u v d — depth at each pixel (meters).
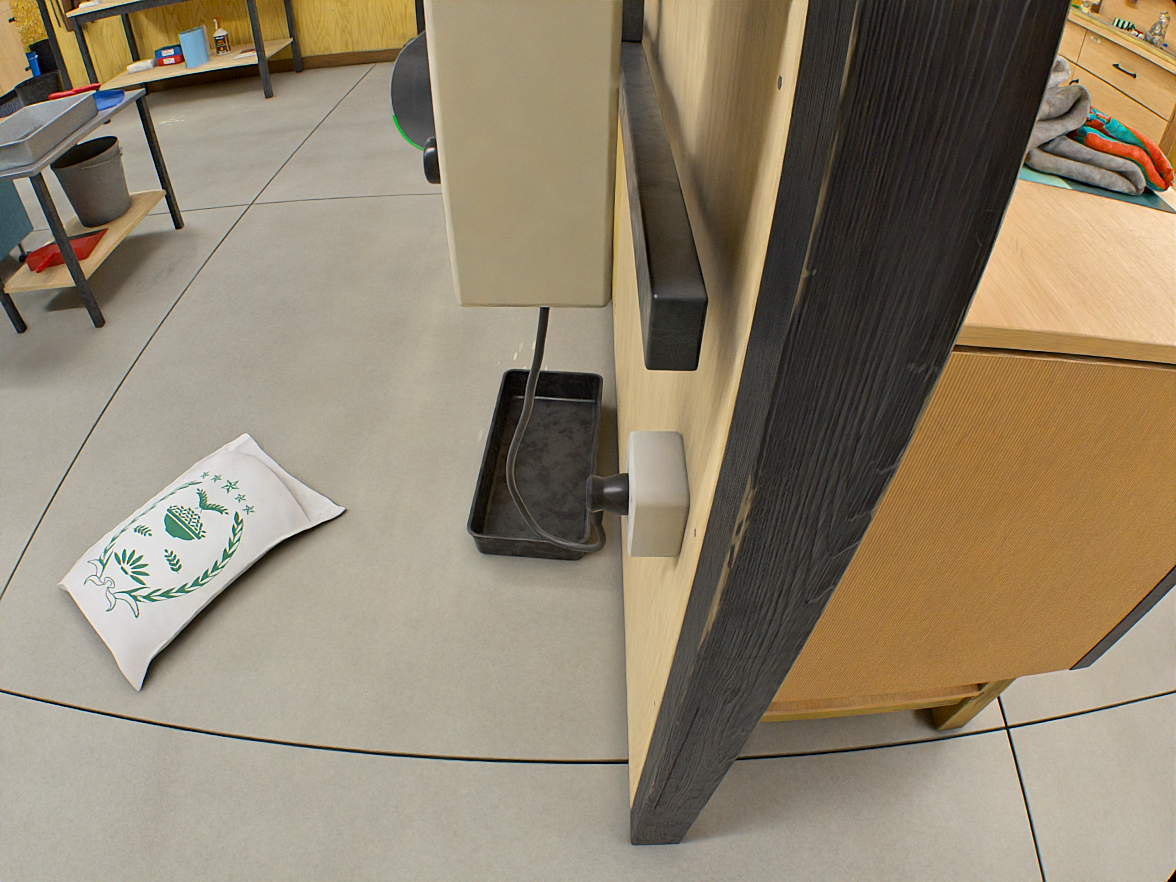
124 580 1.174
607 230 0.315
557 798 1.034
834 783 1.045
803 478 0.335
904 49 0.186
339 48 3.805
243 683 1.142
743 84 0.335
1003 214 0.226
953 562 0.576
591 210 0.306
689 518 0.528
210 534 1.275
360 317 1.922
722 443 0.407
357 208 2.408
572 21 0.243
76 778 0.965
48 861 0.850
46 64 4.836
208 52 3.507
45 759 0.978
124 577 1.178
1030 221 0.502
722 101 0.391
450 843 0.973
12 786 0.929
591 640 1.241
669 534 0.552
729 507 0.384
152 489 1.453
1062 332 0.387
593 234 0.315
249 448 1.533
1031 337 0.390
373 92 3.421
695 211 0.503
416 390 1.706
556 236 0.316
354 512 1.432
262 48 3.254
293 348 1.821
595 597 1.306
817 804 1.021
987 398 0.430
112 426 1.596
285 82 3.685
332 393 1.694
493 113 0.272
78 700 1.072
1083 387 0.420
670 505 0.525
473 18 0.241
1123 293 0.432
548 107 0.270
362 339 1.850
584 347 1.837
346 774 1.041
